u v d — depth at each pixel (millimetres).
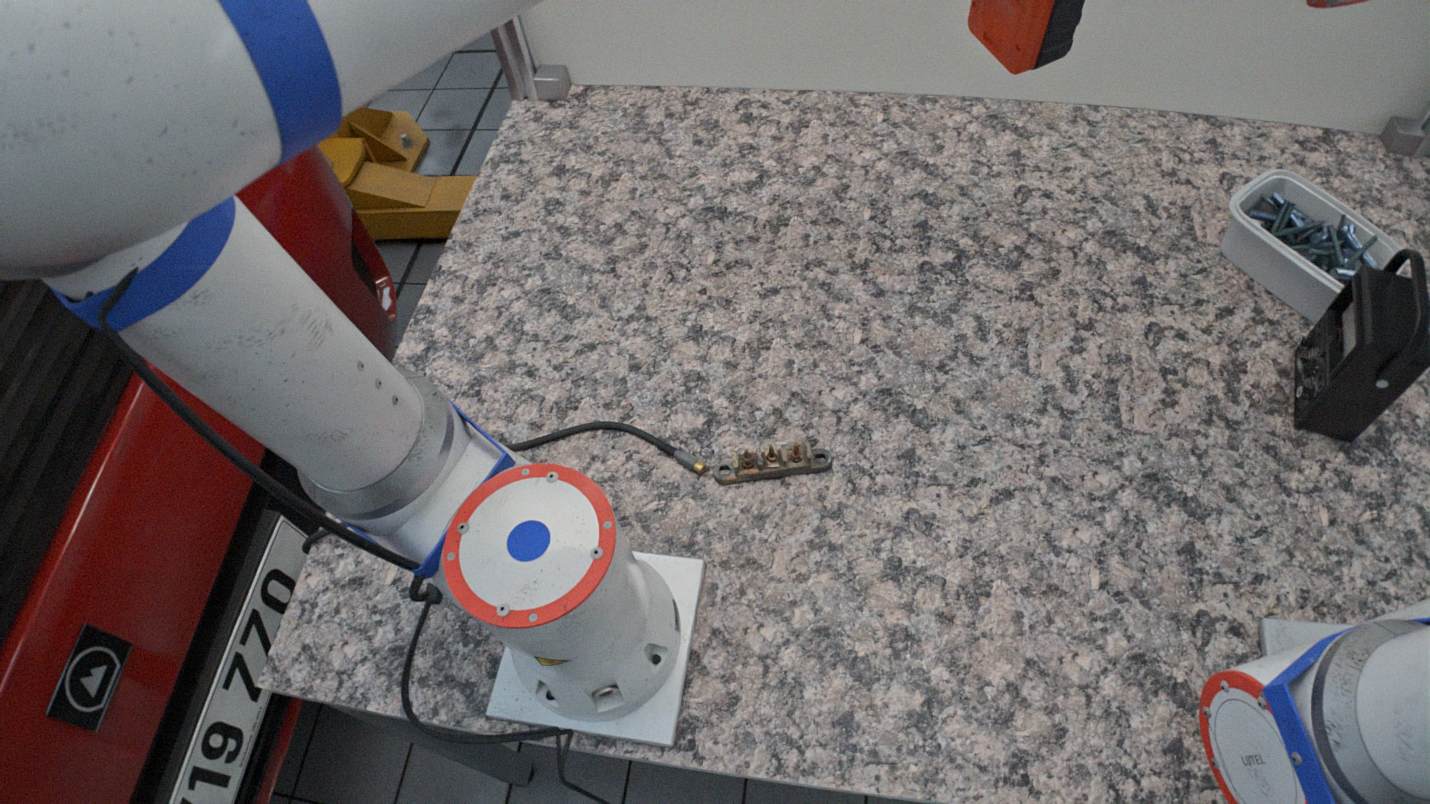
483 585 507
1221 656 657
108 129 184
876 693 668
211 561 885
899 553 732
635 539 760
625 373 865
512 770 1226
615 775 1312
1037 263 902
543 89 1118
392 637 726
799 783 637
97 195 195
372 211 1912
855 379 838
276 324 396
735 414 826
